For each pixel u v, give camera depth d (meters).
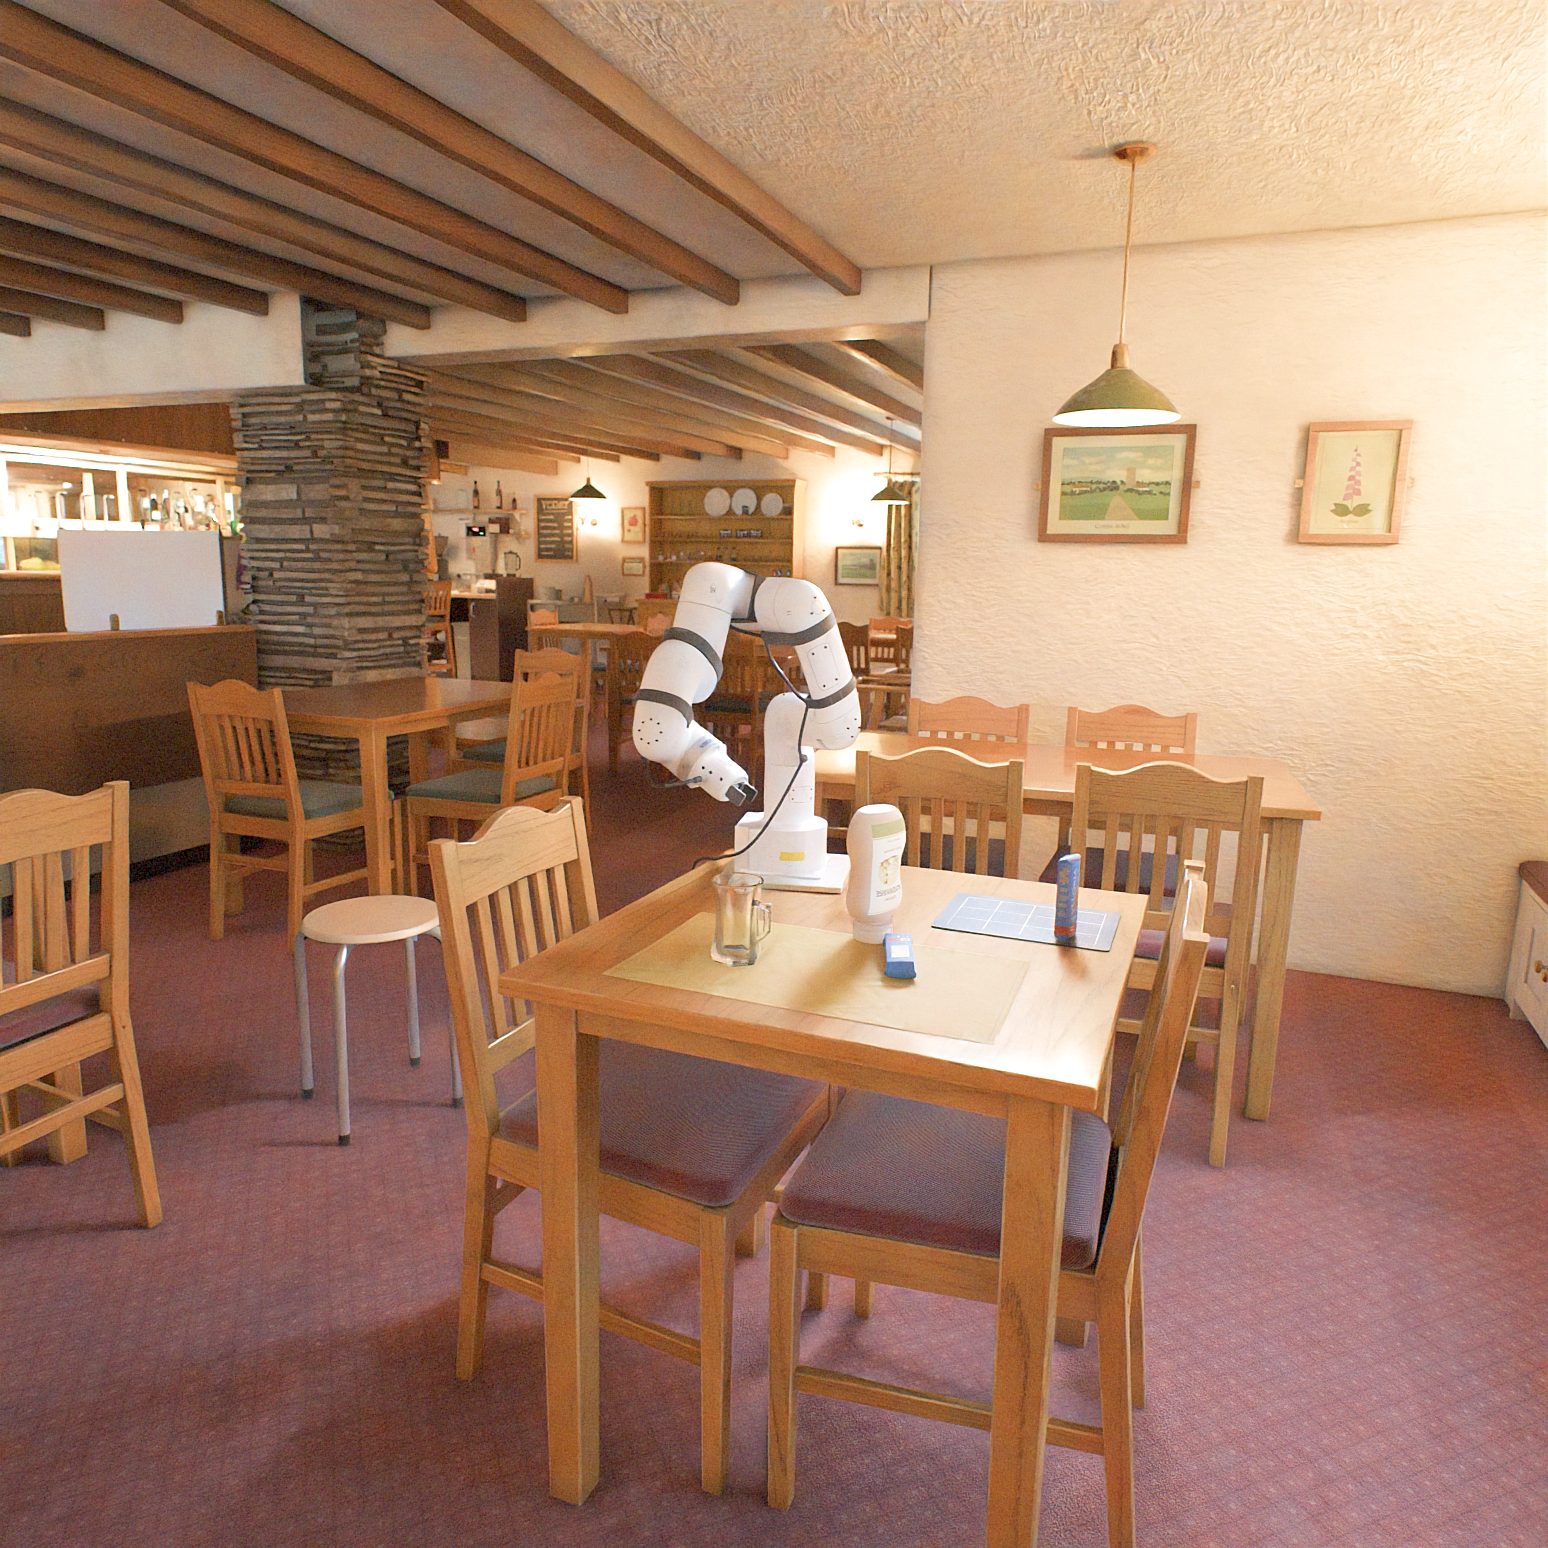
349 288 3.915
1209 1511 1.464
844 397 7.039
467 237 3.147
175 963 3.352
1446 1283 1.946
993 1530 1.217
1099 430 3.420
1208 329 3.285
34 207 2.896
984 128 2.454
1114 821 2.270
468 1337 1.655
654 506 10.518
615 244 3.123
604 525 10.935
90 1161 2.254
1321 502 3.234
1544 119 2.353
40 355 4.632
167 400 4.640
